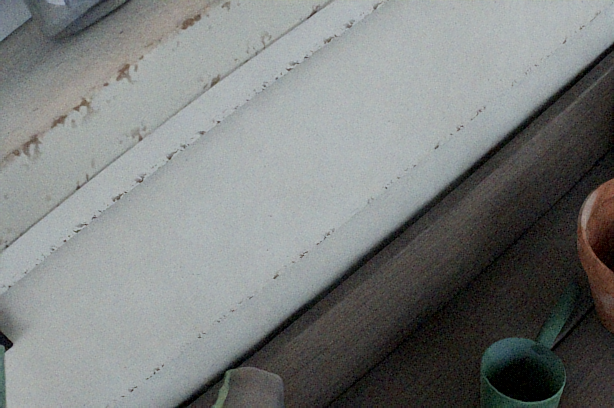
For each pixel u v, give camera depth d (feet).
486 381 1.341
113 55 0.457
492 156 1.799
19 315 1.228
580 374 1.466
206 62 0.449
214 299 1.464
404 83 1.471
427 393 1.651
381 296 1.660
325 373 1.698
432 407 1.612
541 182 1.827
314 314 1.595
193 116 1.198
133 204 1.259
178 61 0.436
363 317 1.663
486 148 1.772
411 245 1.624
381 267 1.610
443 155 1.696
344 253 1.666
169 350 1.461
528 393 1.494
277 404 0.309
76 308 1.290
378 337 1.748
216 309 1.479
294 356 1.589
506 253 1.877
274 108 1.329
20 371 1.282
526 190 1.801
